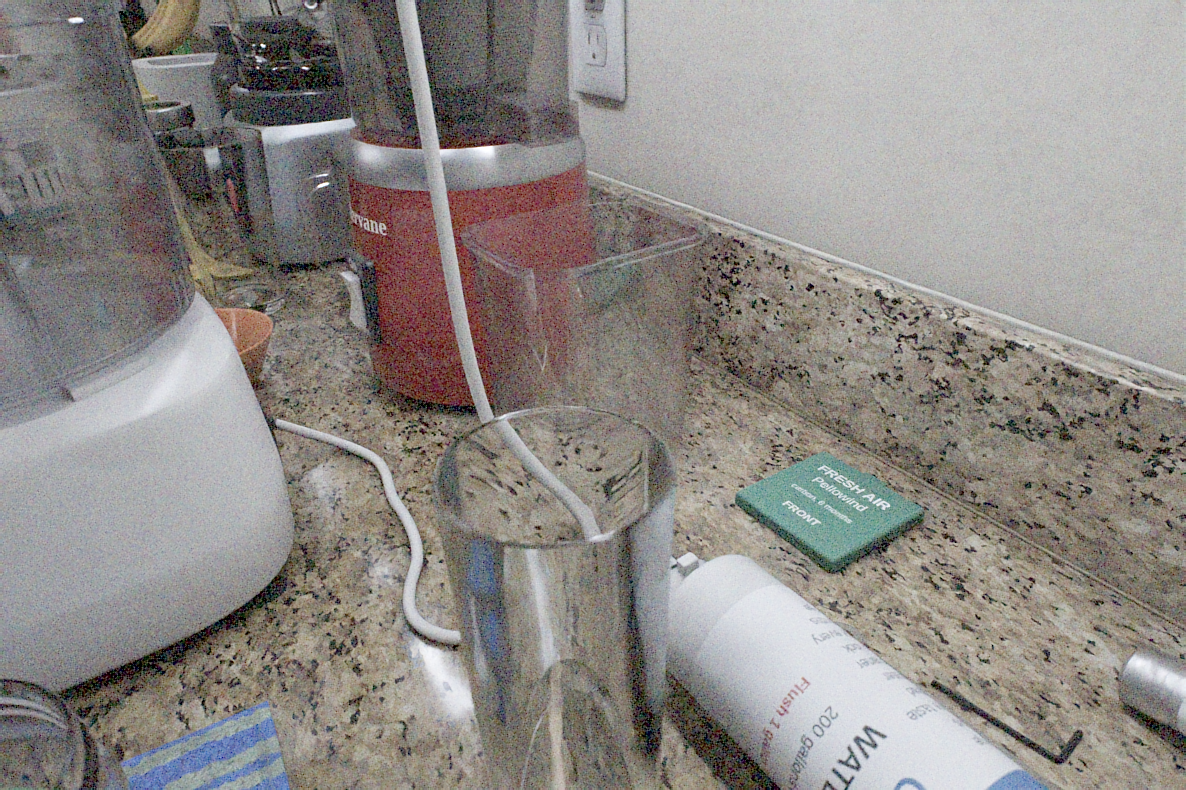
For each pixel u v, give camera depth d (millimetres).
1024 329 399
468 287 493
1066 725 321
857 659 279
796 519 422
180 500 335
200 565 349
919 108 415
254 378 575
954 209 415
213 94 1003
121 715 338
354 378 595
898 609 377
